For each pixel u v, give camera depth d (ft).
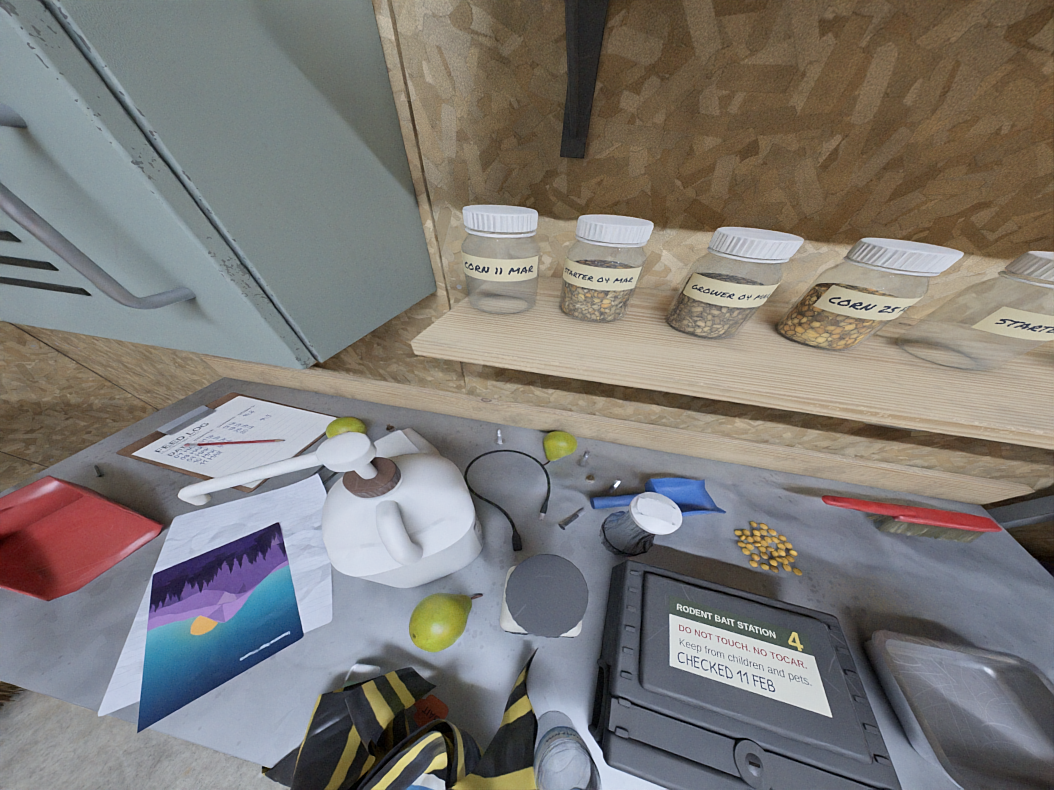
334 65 0.761
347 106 0.822
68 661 1.140
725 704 0.955
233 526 1.568
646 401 1.923
